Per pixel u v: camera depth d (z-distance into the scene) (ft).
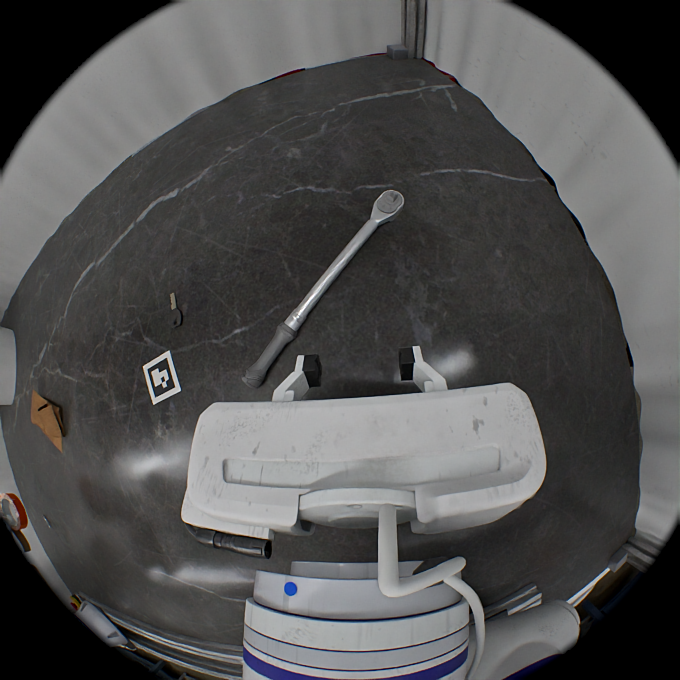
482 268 1.117
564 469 0.961
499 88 1.002
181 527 1.093
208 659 0.917
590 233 1.029
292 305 1.171
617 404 0.957
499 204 1.146
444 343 1.095
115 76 0.678
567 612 0.281
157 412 1.175
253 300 1.191
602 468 0.922
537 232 1.111
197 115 1.449
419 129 1.240
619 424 0.939
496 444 0.405
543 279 1.083
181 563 1.064
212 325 1.197
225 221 1.262
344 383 1.113
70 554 1.125
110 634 0.691
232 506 0.390
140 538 1.101
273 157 1.291
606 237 0.910
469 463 0.400
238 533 0.392
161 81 0.997
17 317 1.504
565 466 0.962
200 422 0.522
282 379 1.138
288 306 1.172
